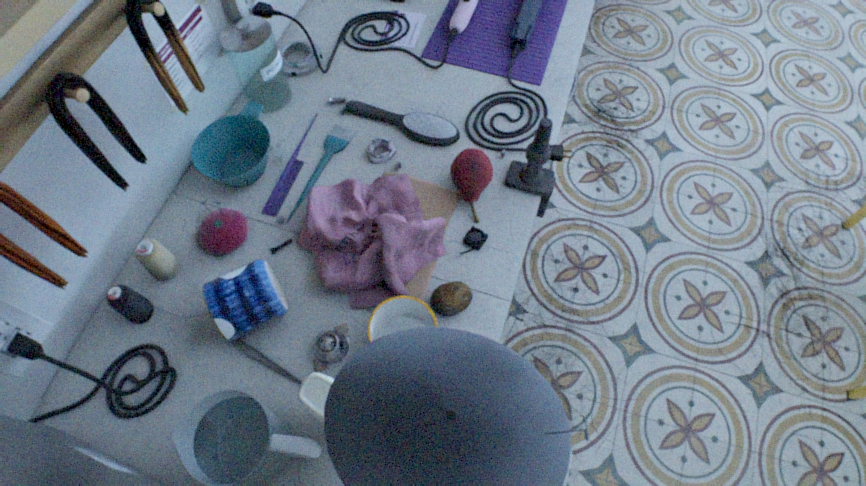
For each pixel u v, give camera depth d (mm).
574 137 1886
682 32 2161
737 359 1477
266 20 822
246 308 661
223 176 852
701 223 1702
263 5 858
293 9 1043
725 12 2229
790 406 1404
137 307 702
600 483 1328
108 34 611
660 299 1575
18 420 568
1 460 377
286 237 799
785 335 1507
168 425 664
